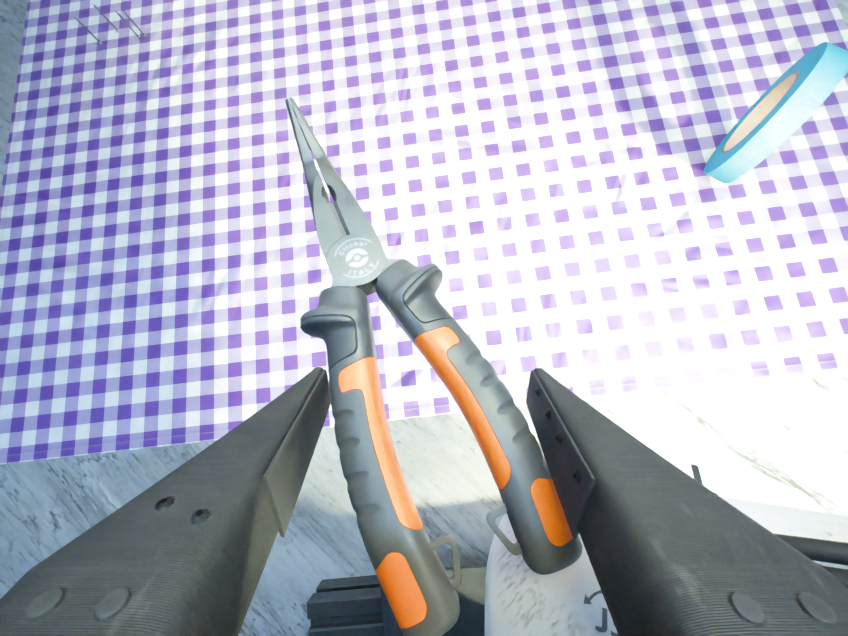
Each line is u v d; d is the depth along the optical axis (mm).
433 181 445
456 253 424
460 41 482
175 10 531
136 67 516
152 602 57
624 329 392
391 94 474
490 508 368
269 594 368
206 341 426
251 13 519
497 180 438
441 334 128
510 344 398
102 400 422
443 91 469
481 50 477
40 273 462
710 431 367
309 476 388
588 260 410
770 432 362
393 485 110
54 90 519
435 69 476
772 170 414
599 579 80
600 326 395
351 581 355
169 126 491
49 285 457
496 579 143
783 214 403
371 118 469
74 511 400
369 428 116
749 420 366
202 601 61
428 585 100
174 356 426
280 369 413
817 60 302
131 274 451
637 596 65
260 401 407
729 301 389
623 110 444
